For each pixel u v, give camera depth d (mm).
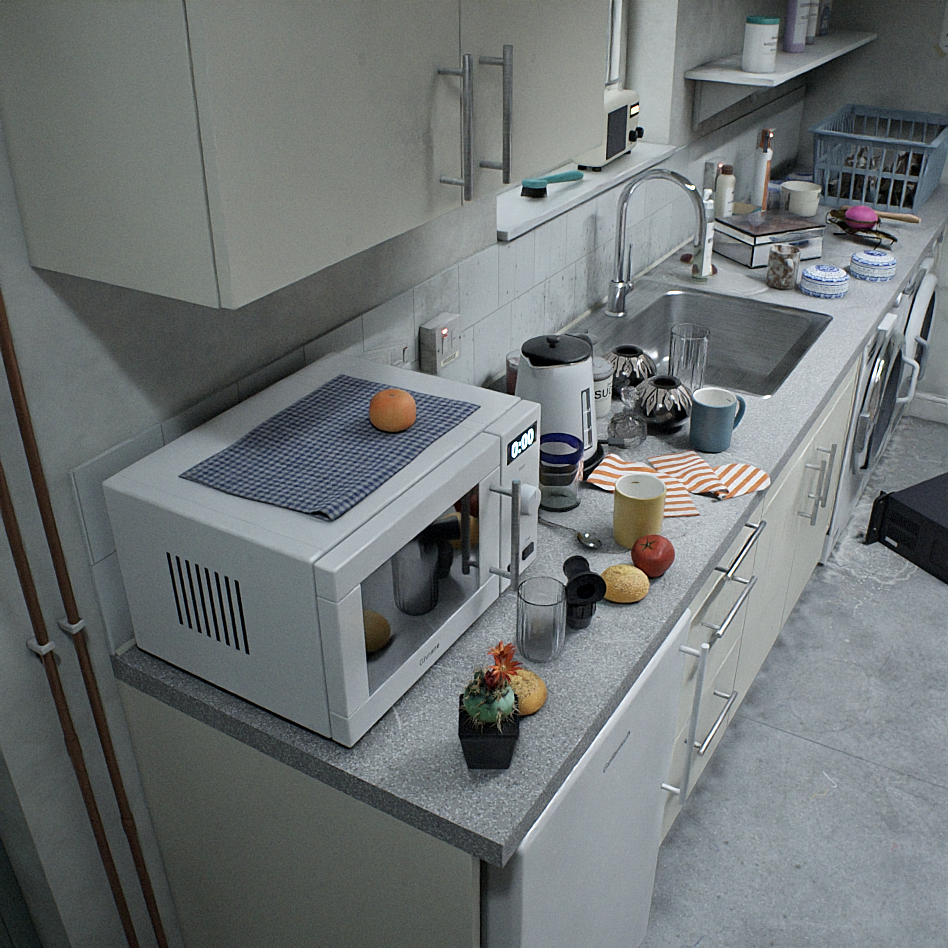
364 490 1230
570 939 1490
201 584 1244
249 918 1541
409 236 1774
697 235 2266
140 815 1549
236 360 1480
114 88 949
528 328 2238
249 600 1206
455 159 1259
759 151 3089
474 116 1270
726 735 2520
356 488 1231
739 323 2557
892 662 2739
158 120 937
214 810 1442
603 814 1455
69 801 1408
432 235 1835
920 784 2359
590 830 1419
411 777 1208
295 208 1032
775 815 2295
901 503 3118
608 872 1576
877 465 3667
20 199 1096
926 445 3793
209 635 1285
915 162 3463
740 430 1954
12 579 1231
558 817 1274
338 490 1234
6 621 1239
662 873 2165
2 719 1270
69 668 1349
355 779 1214
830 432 2509
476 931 1242
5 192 1088
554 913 1378
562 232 2261
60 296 1187
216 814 1444
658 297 2569
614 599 1483
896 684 2663
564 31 1409
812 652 2784
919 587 3029
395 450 1320
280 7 937
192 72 895
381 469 1275
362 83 1069
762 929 2037
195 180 945
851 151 3700
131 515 1262
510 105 1252
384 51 1085
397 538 1197
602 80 1550
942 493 3158
